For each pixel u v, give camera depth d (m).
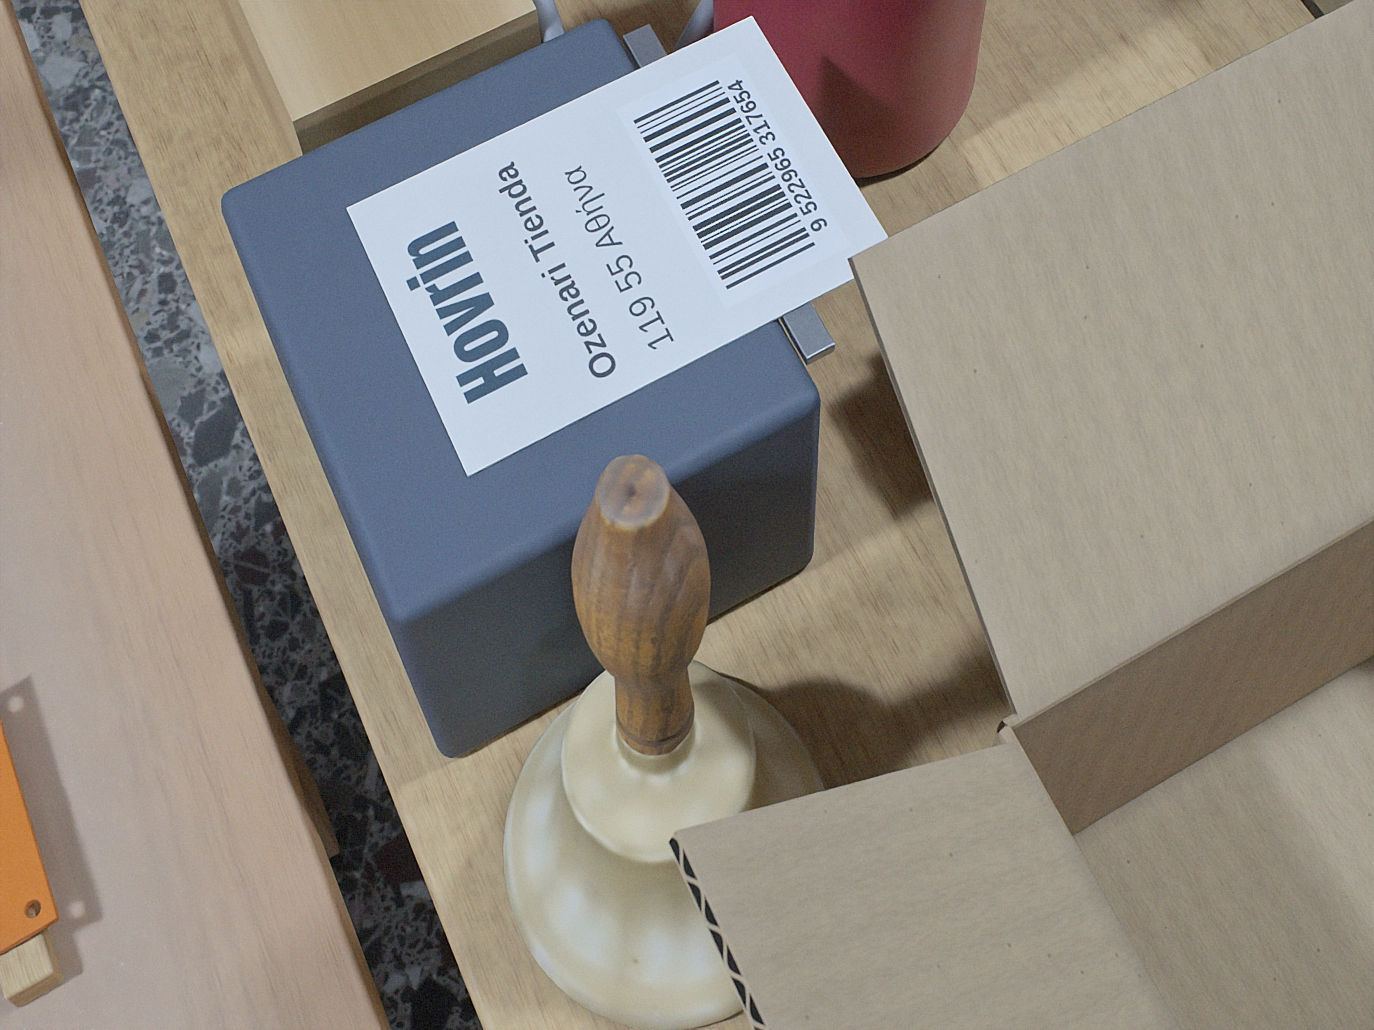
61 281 0.497
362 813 1.256
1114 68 0.542
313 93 0.458
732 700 0.396
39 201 0.510
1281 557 0.356
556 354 0.414
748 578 0.457
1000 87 0.540
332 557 0.479
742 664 0.462
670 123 0.442
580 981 0.418
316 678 1.303
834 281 0.420
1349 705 0.443
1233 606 0.356
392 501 0.400
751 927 0.279
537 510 0.397
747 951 0.276
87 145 1.526
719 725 0.391
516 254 0.427
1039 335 0.343
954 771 0.324
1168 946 0.419
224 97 0.550
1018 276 0.342
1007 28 0.550
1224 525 0.353
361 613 0.472
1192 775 0.436
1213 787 0.435
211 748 0.435
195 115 0.547
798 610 0.468
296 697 1.297
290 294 0.425
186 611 0.452
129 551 0.460
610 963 0.414
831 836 0.299
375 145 0.443
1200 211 0.350
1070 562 0.346
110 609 0.453
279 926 0.415
